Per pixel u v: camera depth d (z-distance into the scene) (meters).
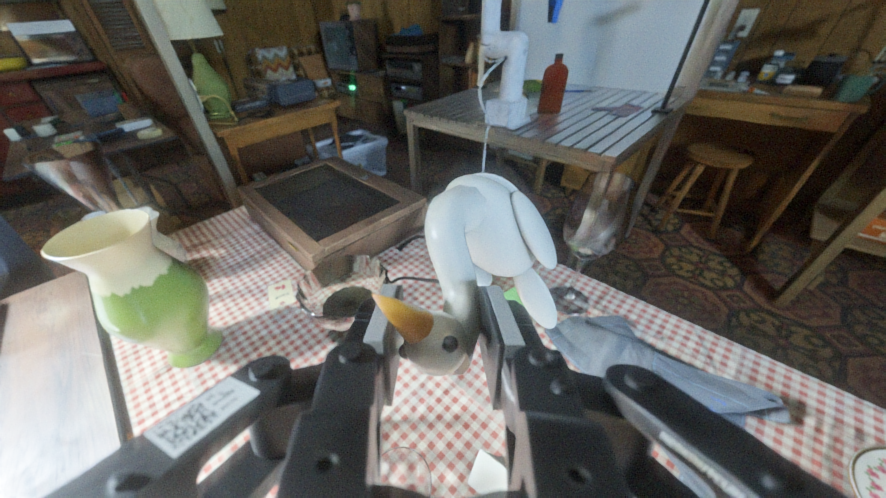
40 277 1.180
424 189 2.516
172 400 0.450
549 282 0.591
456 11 2.453
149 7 1.226
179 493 0.051
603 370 0.439
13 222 2.474
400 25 3.211
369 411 0.053
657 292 1.536
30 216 2.537
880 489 0.315
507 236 0.144
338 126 3.985
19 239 1.157
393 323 0.088
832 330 1.319
